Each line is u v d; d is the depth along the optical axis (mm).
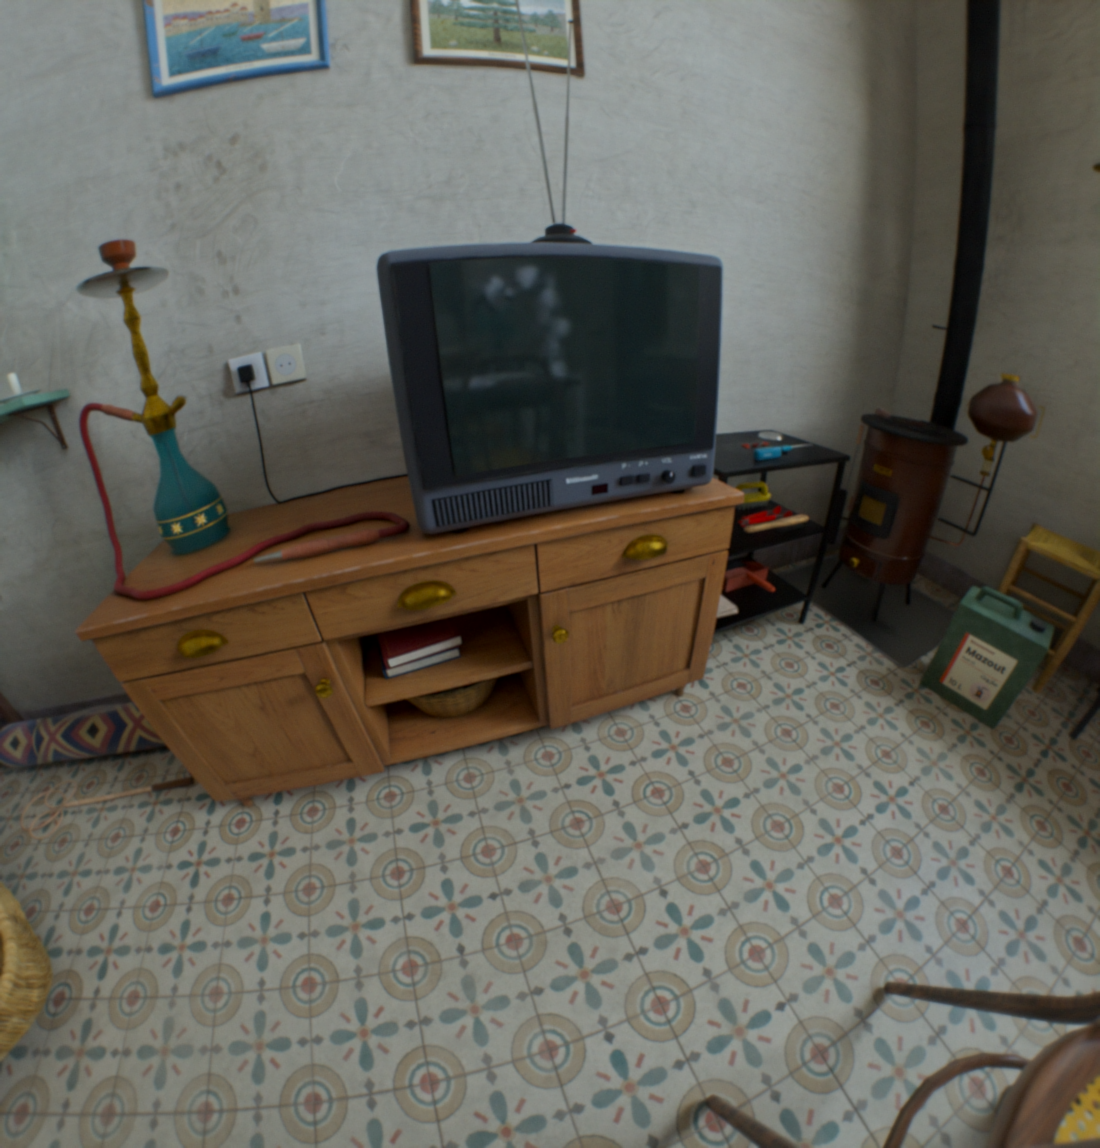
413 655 881
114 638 557
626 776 953
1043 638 727
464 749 1053
